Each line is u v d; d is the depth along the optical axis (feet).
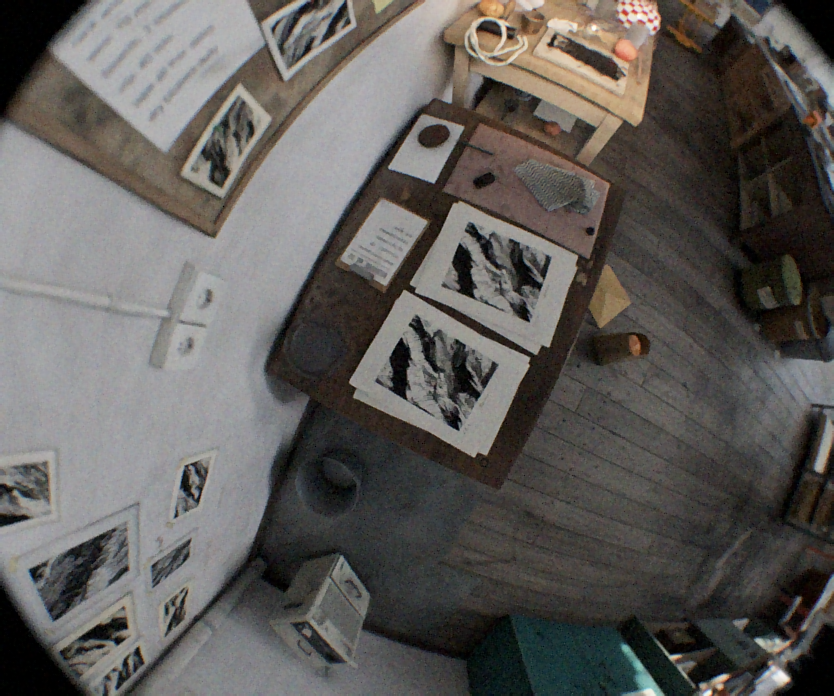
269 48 0.866
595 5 1.993
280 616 2.846
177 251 1.183
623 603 4.493
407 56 1.936
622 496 4.603
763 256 4.264
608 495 4.596
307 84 1.266
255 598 3.800
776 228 3.324
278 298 2.421
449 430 2.614
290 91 1.199
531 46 1.962
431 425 2.616
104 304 0.810
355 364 2.645
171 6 0.305
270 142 1.317
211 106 0.844
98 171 0.545
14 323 0.374
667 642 3.639
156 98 0.572
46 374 0.582
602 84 1.913
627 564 4.534
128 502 1.254
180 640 2.038
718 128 4.909
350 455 4.444
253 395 2.707
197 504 2.196
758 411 4.632
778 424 4.614
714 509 4.570
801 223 2.709
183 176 0.938
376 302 2.664
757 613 4.307
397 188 2.702
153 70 0.470
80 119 0.326
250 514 3.791
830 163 1.754
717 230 4.777
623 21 1.808
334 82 1.491
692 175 4.825
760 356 4.677
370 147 2.466
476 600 4.525
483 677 3.423
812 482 3.694
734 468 4.591
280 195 1.762
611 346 4.103
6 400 0.352
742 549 4.490
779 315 4.036
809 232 2.649
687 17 5.259
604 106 2.051
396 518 4.589
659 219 4.773
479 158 2.706
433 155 2.685
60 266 0.548
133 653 0.987
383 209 2.680
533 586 4.534
